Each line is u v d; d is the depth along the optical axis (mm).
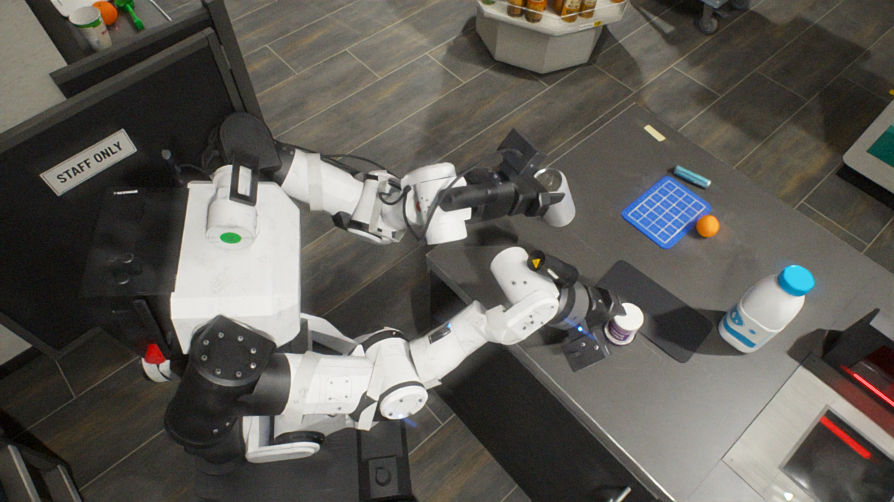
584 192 1342
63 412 1964
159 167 1774
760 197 1337
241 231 782
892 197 2437
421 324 2155
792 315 987
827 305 1181
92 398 1991
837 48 3064
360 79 2905
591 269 1225
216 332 786
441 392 1845
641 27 3154
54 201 1586
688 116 2774
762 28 3156
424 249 2340
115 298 807
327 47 3043
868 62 3003
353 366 890
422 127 2722
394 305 2198
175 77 1625
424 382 908
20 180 1481
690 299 1187
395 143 2664
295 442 1588
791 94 2864
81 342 1970
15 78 1436
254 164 825
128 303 823
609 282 1204
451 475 1859
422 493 1828
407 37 3093
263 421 1661
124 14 1898
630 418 1050
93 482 1840
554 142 2674
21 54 1410
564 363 1108
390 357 915
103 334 2124
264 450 1577
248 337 807
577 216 1303
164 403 1983
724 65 2983
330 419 1541
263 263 868
